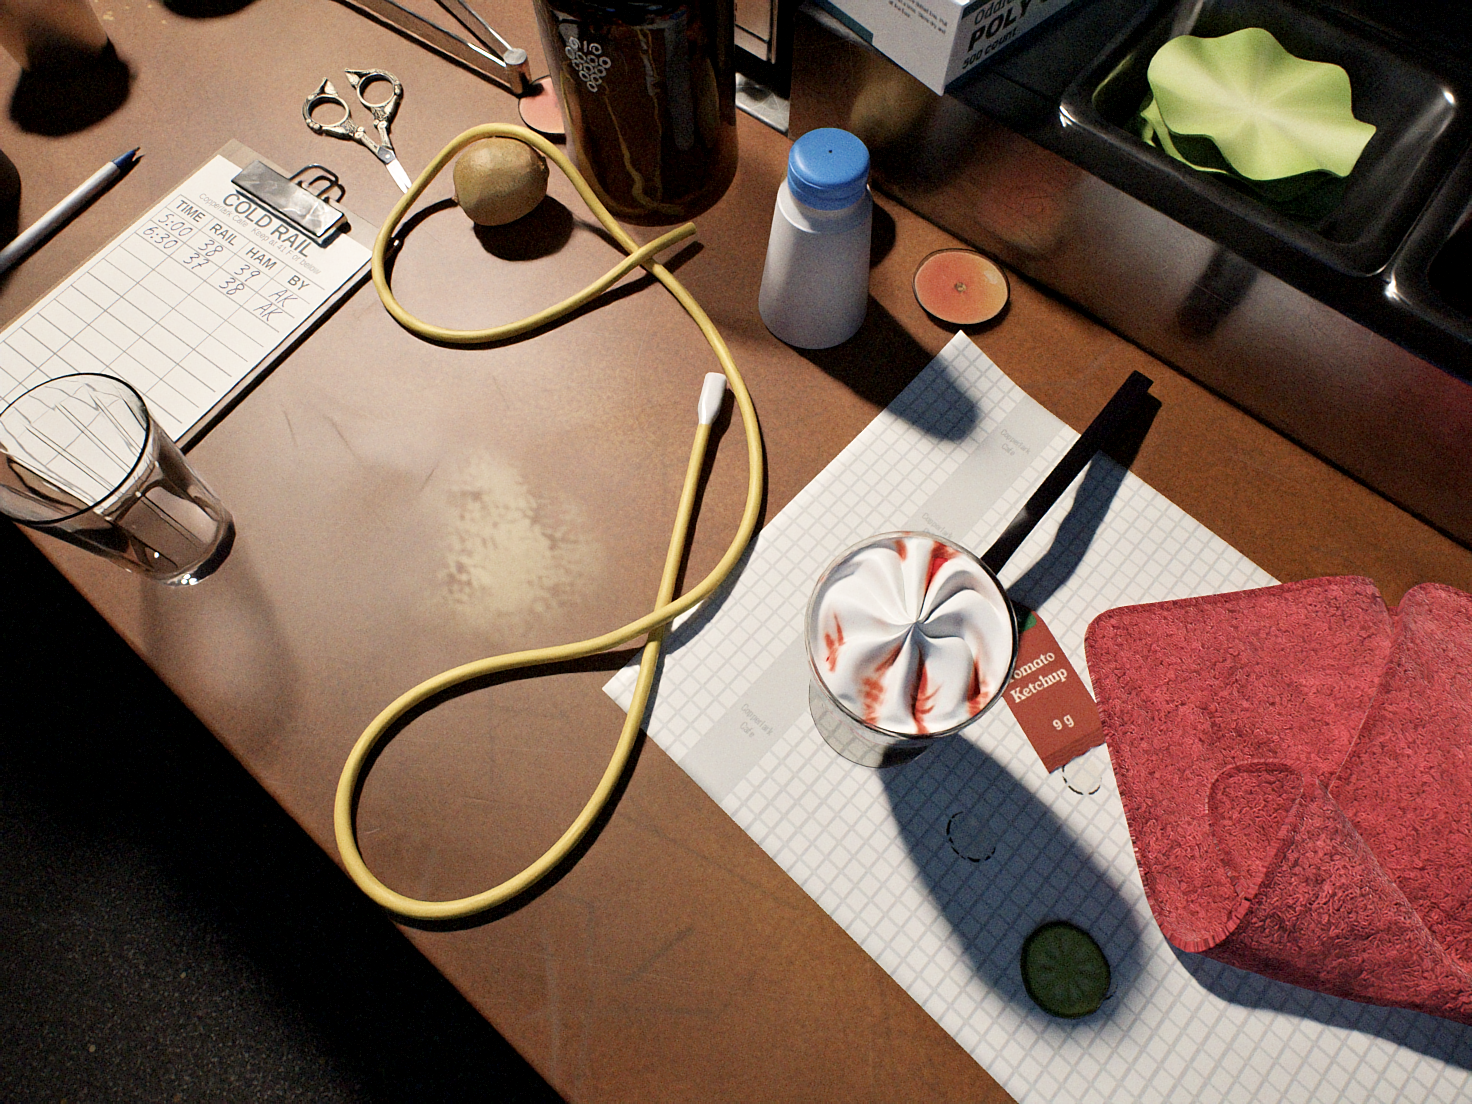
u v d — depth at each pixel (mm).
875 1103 363
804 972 383
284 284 524
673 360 505
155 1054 1154
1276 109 460
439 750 422
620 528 465
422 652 441
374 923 1213
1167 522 462
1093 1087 364
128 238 540
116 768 1299
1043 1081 365
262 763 420
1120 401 475
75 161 573
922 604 329
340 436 489
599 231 543
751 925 390
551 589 453
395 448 486
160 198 554
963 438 483
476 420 492
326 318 520
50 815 1274
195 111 589
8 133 584
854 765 416
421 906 388
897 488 472
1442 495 445
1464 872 369
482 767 418
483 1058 1148
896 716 316
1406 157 485
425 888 398
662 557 459
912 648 318
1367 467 462
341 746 423
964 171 499
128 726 1323
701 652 438
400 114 585
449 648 441
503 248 539
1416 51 474
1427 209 434
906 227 541
